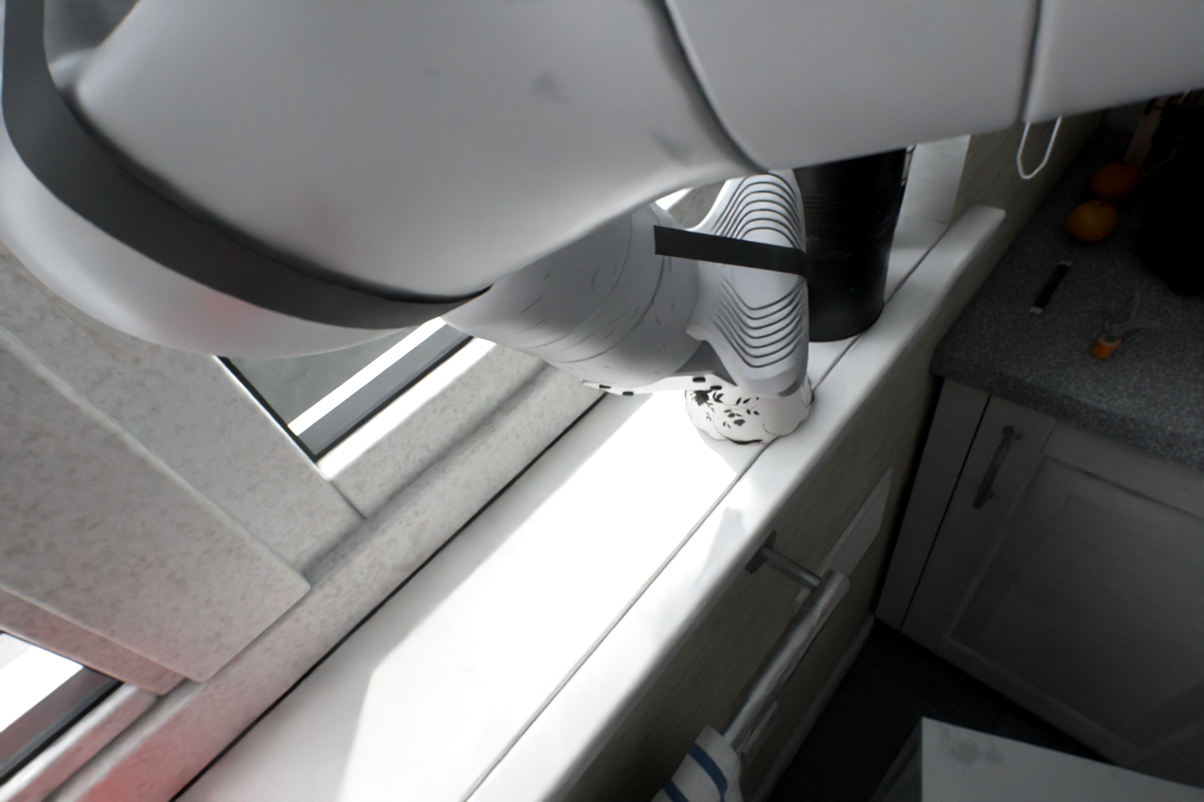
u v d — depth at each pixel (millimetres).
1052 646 940
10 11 74
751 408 410
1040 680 1018
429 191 74
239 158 69
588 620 364
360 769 331
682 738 587
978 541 897
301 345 111
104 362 245
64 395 229
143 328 98
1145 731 929
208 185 72
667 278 210
